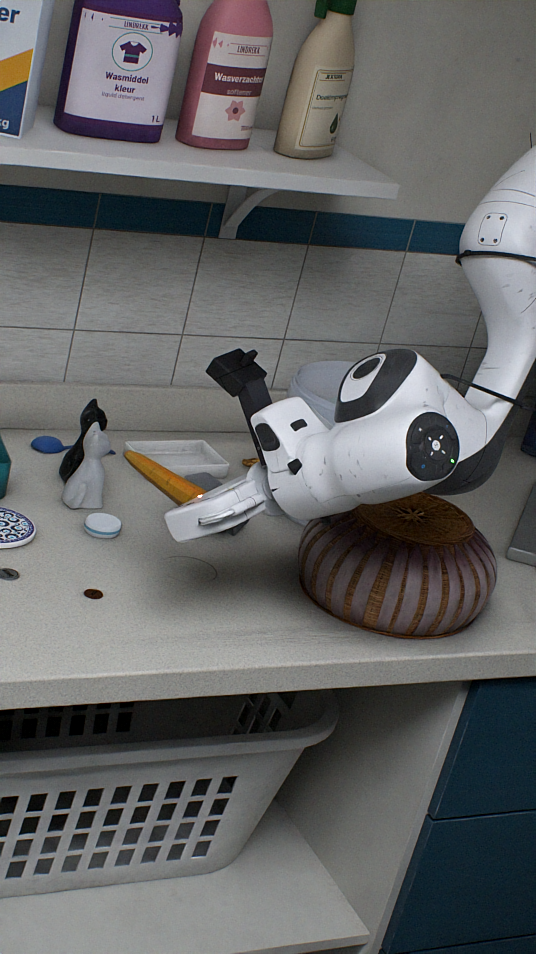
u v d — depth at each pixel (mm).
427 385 1576
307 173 1911
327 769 2175
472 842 2020
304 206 2176
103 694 1652
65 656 1657
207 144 1916
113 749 1879
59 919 1983
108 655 1675
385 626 1823
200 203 2111
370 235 2238
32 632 1687
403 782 2007
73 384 2162
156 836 2163
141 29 1812
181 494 1717
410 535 1829
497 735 1939
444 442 1532
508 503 2260
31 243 2047
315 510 1601
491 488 2298
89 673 1636
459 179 2251
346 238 2225
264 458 1612
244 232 2158
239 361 1636
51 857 1979
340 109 1985
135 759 1891
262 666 1720
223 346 2235
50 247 2059
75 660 1653
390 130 2170
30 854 1960
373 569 1801
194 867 2097
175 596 1820
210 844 2079
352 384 1594
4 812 2146
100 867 2029
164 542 1937
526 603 1982
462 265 1708
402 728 2010
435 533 1847
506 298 1675
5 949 1918
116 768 1916
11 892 1994
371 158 2180
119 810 2199
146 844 2030
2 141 1757
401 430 1511
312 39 1923
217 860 2107
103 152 1804
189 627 1762
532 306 1670
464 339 2393
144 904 2039
